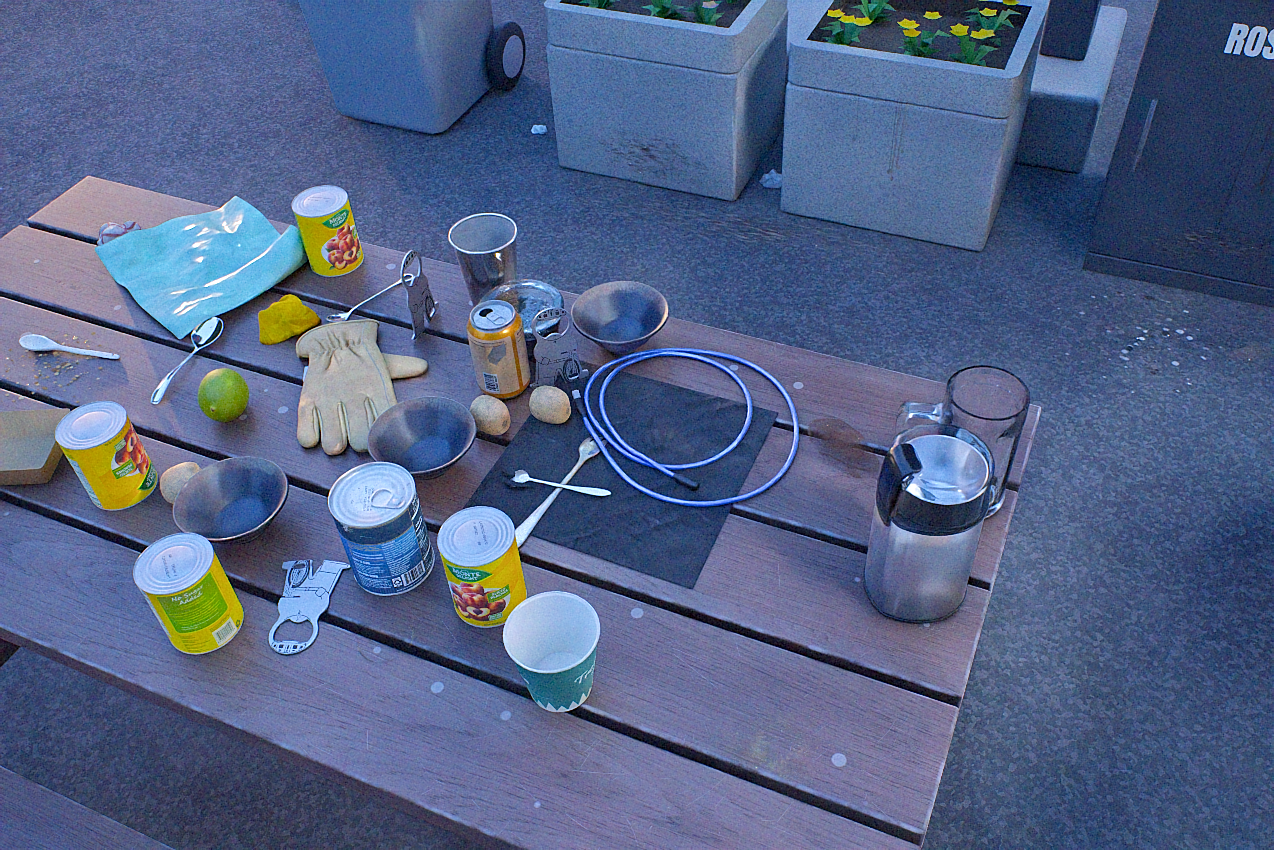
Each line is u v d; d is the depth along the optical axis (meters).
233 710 1.088
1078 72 2.900
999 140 2.513
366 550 1.125
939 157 2.602
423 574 1.185
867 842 0.965
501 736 1.054
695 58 2.692
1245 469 2.197
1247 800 1.720
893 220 2.766
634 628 1.134
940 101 2.509
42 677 1.986
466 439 1.278
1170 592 1.999
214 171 3.172
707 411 1.350
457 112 3.264
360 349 1.427
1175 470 2.203
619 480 1.277
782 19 2.902
